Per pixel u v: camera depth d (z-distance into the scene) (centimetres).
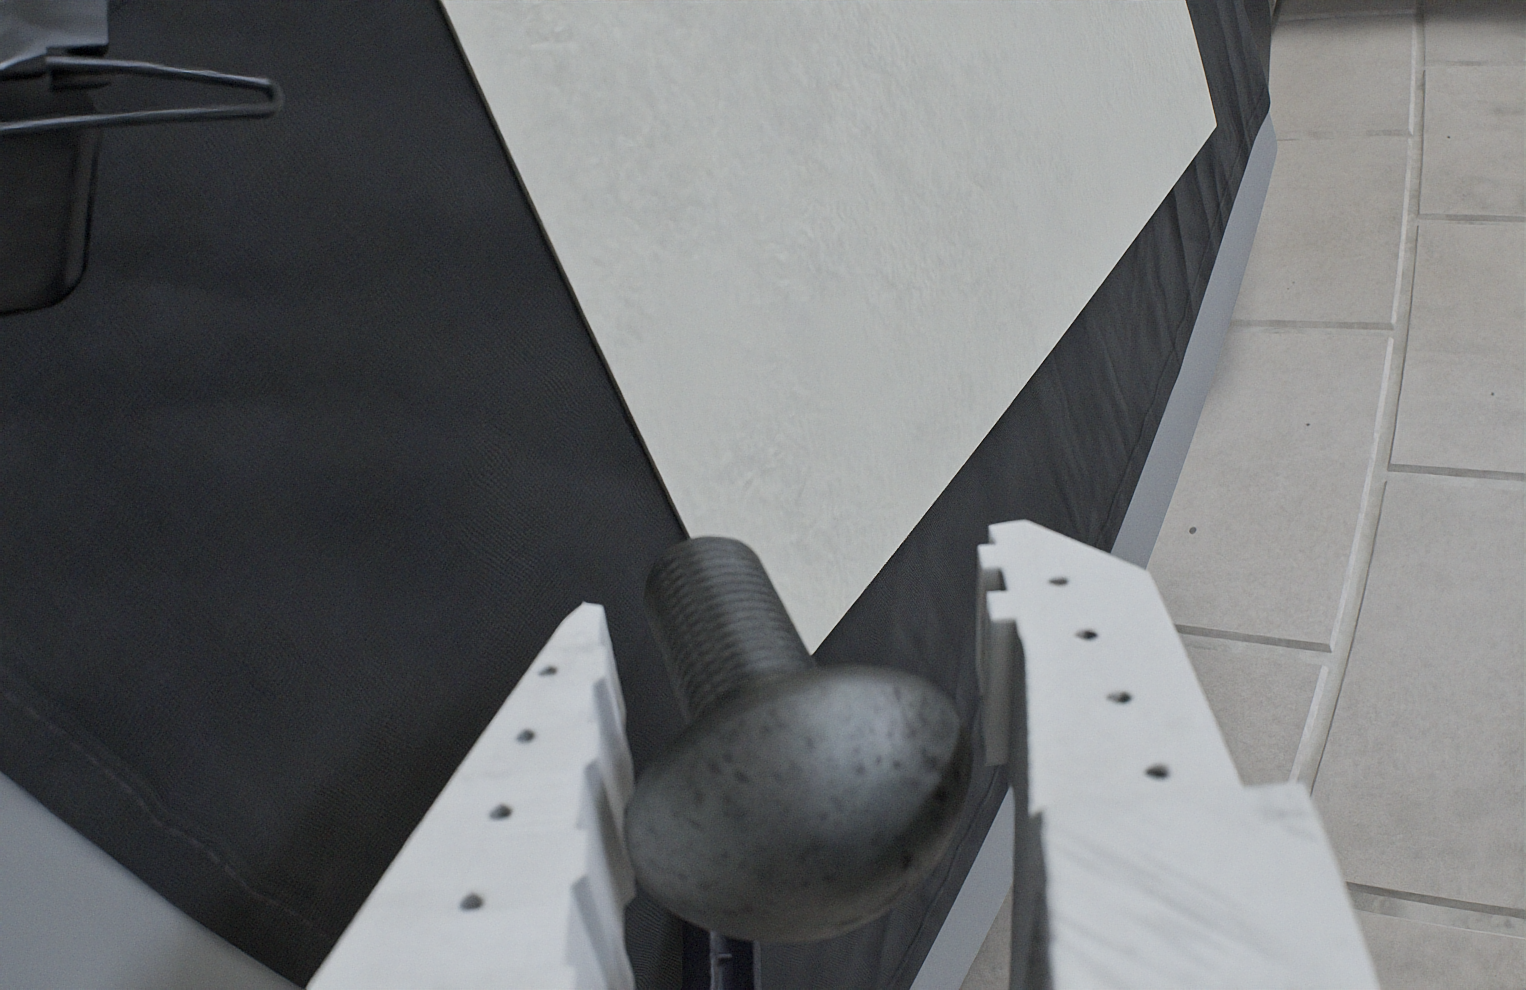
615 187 15.4
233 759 11.6
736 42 17.0
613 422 15.9
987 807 25.7
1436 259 78.6
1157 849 5.6
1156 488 32.9
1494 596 57.1
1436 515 63.5
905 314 21.1
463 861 7.6
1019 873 8.2
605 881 8.7
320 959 12.5
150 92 10.2
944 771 8.6
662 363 16.4
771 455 18.4
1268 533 70.3
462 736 14.2
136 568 10.7
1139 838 5.7
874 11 19.8
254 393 11.7
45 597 9.8
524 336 14.6
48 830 9.9
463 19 13.1
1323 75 105.4
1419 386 71.3
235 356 11.4
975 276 23.0
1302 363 79.2
